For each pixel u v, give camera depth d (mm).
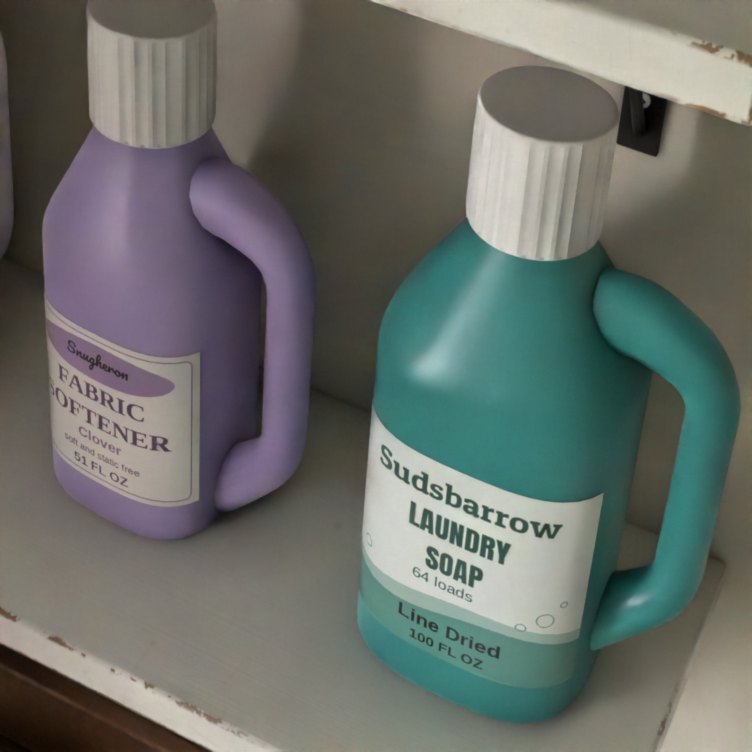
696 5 501
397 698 751
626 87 752
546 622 708
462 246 670
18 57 922
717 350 659
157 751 1119
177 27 707
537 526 680
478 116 642
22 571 789
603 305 661
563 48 501
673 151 760
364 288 881
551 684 730
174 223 733
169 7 722
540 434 657
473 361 660
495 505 681
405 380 678
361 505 853
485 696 736
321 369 922
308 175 865
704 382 656
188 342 752
